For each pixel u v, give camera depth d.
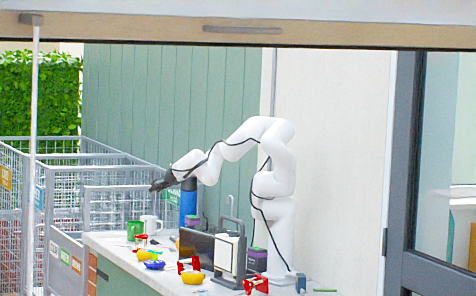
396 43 2.254
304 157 4.993
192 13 2.114
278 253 4.842
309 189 4.957
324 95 4.837
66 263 5.962
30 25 1.921
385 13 2.267
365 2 2.250
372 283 4.525
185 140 6.140
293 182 4.784
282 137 4.712
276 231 4.852
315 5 2.212
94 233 5.653
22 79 7.547
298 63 5.031
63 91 7.657
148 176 6.524
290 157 4.704
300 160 5.024
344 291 4.711
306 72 4.970
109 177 7.198
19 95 7.552
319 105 4.875
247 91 5.497
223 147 4.840
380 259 4.479
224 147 4.834
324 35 2.195
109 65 7.166
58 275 6.086
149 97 6.597
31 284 1.968
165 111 6.391
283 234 4.848
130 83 6.849
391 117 4.402
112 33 2.042
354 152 4.633
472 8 2.341
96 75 7.380
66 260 5.961
